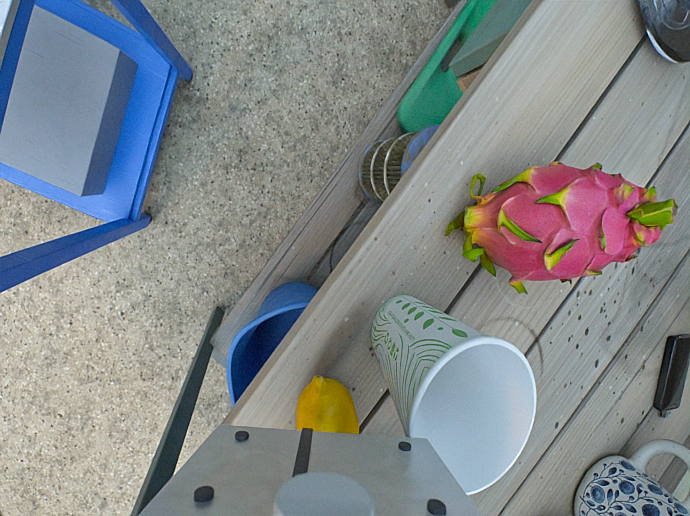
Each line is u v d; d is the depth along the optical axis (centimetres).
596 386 35.2
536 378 32.8
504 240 23.9
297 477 6.8
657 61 29.9
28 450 97.4
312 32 96.7
